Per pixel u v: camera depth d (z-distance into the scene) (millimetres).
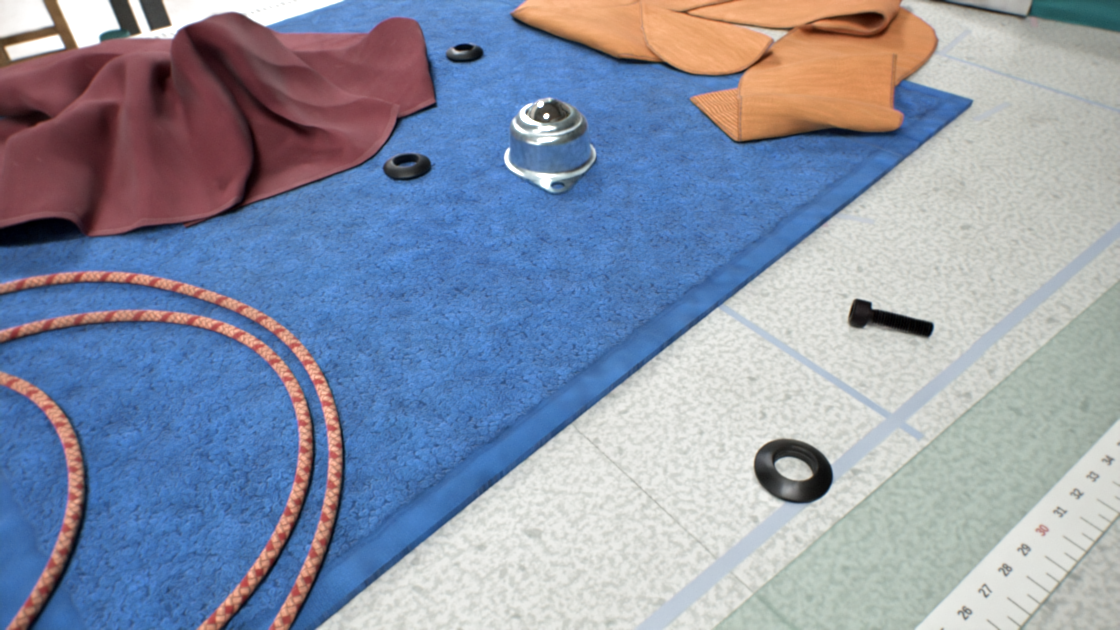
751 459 242
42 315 303
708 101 417
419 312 296
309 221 347
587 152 371
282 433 252
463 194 359
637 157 379
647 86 439
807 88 415
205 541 222
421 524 224
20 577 215
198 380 272
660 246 322
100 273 315
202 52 381
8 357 285
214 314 299
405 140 401
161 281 310
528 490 236
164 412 261
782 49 466
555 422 251
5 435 256
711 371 272
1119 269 306
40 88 396
